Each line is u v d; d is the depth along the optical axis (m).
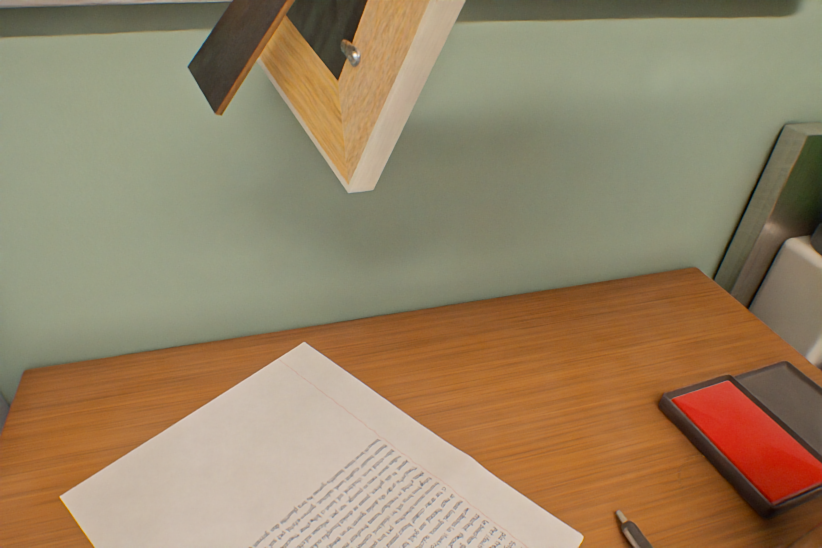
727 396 0.450
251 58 0.237
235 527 0.361
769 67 0.496
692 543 0.362
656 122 0.499
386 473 0.398
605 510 0.380
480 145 0.465
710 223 0.599
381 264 0.511
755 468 0.394
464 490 0.389
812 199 0.573
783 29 0.476
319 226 0.470
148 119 0.381
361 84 0.240
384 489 0.388
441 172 0.470
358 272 0.510
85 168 0.389
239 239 0.456
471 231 0.517
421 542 0.357
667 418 0.447
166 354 0.489
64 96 0.358
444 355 0.499
